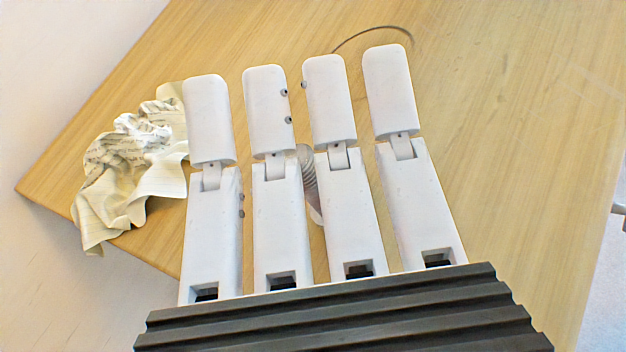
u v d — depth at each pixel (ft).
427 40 1.023
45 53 1.764
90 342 2.100
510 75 0.845
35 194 1.595
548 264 0.619
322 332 0.258
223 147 0.439
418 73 0.974
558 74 0.793
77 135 1.720
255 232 0.388
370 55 0.443
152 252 1.070
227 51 1.500
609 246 3.251
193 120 0.442
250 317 0.281
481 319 0.240
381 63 0.440
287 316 0.269
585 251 0.607
